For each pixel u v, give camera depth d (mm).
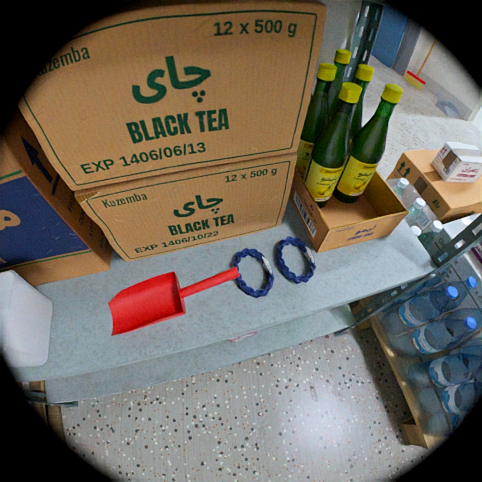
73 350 354
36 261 354
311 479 667
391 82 2337
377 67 2563
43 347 334
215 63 220
